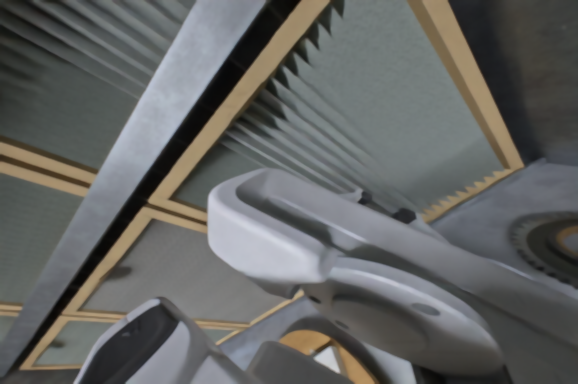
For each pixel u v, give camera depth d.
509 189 0.305
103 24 0.150
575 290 0.199
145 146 0.184
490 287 0.068
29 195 0.217
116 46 0.154
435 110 0.240
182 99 0.165
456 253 0.083
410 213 0.129
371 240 0.075
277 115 0.218
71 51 0.161
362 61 0.191
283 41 0.159
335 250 0.064
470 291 0.063
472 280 0.068
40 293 0.292
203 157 0.217
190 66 0.152
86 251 0.255
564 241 0.227
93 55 0.152
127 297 0.366
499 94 0.232
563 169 0.273
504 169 0.313
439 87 0.221
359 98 0.207
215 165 0.247
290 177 0.113
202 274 0.356
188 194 0.259
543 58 0.172
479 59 0.207
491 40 0.184
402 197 0.317
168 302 0.065
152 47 0.164
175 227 0.283
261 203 0.079
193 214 0.256
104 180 0.199
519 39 0.170
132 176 0.201
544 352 0.051
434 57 0.191
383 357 0.279
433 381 0.058
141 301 0.385
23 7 0.139
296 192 0.097
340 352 0.295
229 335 0.562
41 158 0.186
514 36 0.170
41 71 0.162
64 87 0.165
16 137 0.179
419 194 0.344
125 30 0.153
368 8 0.166
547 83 0.189
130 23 0.155
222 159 0.241
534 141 0.266
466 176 0.305
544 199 0.266
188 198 0.253
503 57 0.191
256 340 0.493
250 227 0.055
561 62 0.167
